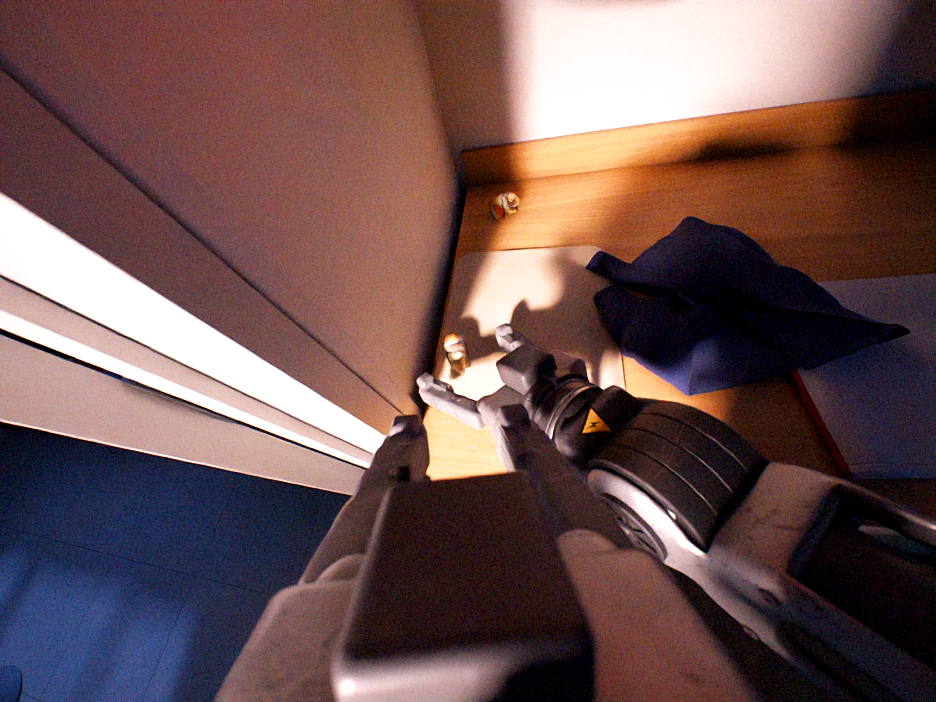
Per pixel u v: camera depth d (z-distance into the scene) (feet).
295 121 0.654
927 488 0.798
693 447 0.478
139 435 0.728
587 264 1.376
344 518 0.352
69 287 0.388
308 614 0.201
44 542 4.577
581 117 1.549
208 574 3.882
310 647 0.182
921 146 1.365
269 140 0.591
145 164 0.367
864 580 0.334
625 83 1.410
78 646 3.746
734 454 0.468
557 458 0.430
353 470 1.559
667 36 1.259
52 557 4.426
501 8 1.249
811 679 0.372
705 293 1.157
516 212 1.683
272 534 3.977
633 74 1.379
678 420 0.519
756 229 1.318
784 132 1.454
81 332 0.455
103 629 3.791
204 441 0.870
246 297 0.498
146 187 0.370
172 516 4.379
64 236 0.304
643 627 0.177
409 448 0.483
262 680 0.167
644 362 1.059
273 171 0.601
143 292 0.378
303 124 0.676
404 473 0.442
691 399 1.030
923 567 0.332
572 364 0.798
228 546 4.010
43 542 4.580
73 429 0.623
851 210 1.271
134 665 3.526
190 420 0.831
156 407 0.756
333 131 0.774
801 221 1.293
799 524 0.374
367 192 0.928
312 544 3.821
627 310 1.226
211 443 0.889
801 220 1.295
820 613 0.316
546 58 1.369
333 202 0.776
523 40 1.326
